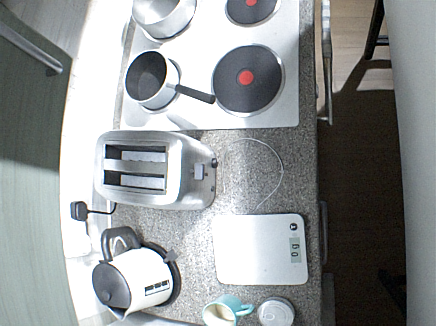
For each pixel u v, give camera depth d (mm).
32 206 221
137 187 647
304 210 780
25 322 147
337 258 1611
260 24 871
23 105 219
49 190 257
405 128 876
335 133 1744
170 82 779
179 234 762
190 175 637
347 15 1888
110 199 595
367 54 1750
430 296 635
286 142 813
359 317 1540
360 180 1695
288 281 726
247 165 801
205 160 718
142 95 819
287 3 887
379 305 1554
